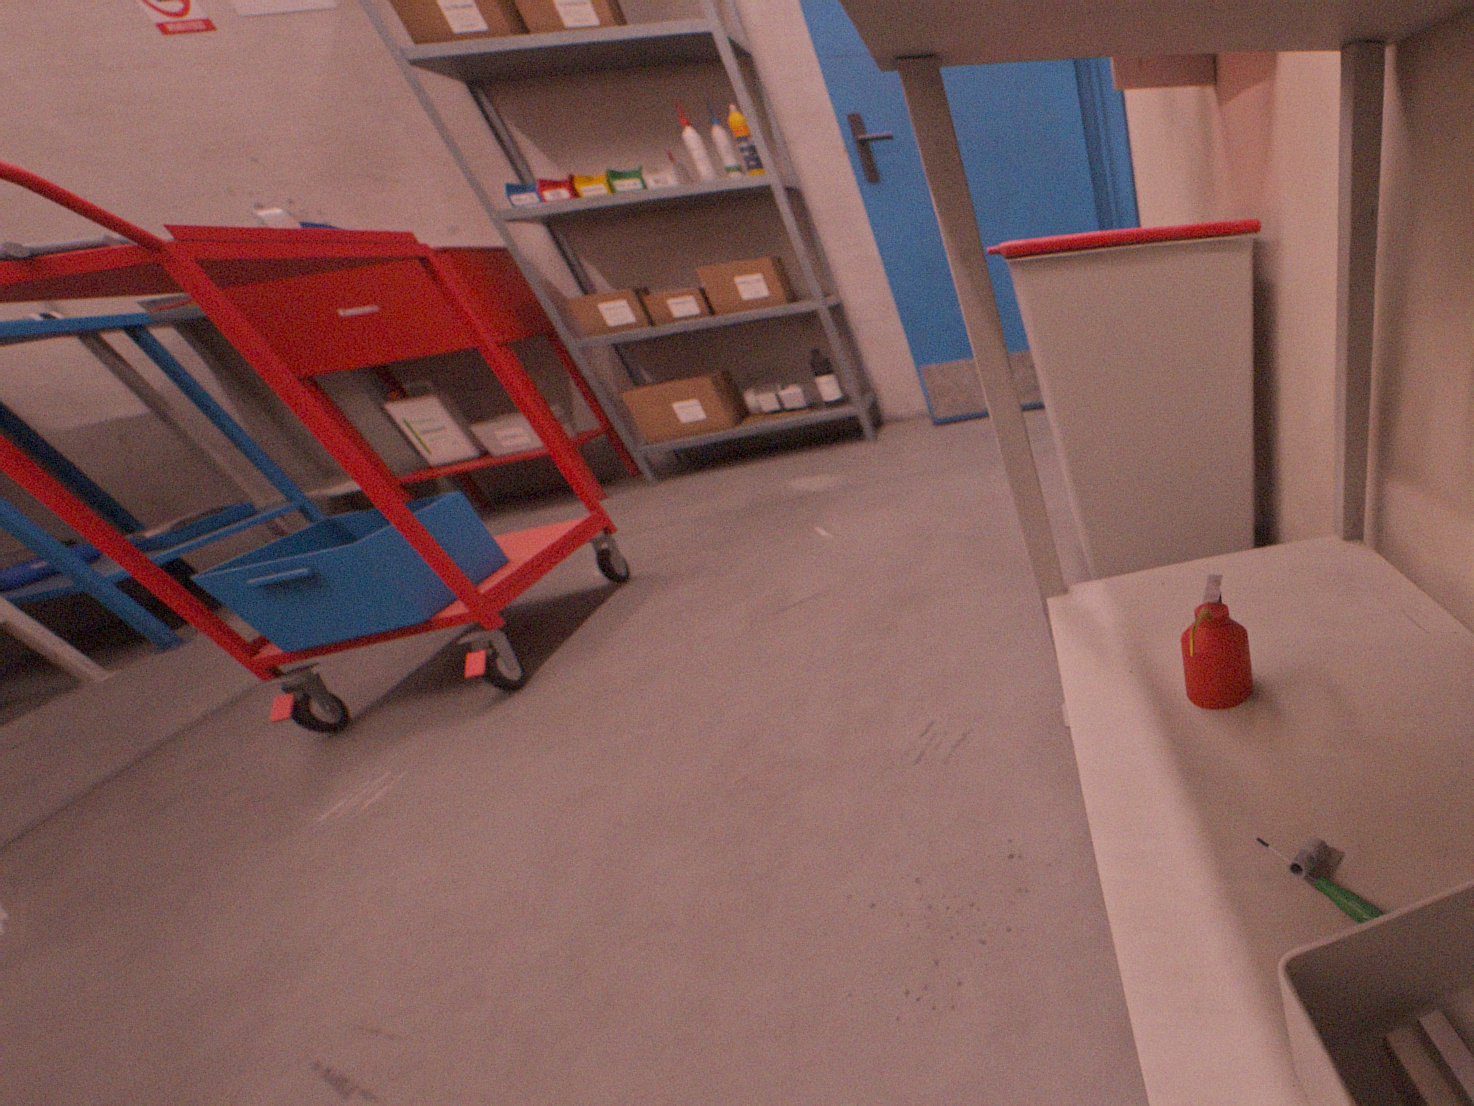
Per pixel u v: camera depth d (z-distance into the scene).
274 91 1.880
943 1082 0.650
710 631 1.481
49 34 1.671
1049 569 0.920
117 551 1.006
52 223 1.877
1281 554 1.006
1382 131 0.744
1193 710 0.716
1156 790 0.625
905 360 2.969
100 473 2.034
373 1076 0.674
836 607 1.515
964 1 0.446
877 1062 0.669
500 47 1.785
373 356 2.050
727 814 0.980
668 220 2.400
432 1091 0.658
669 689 1.289
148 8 1.704
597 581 1.816
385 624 1.195
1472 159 0.624
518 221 2.087
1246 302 1.138
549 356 2.531
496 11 1.770
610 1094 0.650
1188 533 1.409
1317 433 1.170
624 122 2.194
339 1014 0.738
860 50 2.094
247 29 1.790
